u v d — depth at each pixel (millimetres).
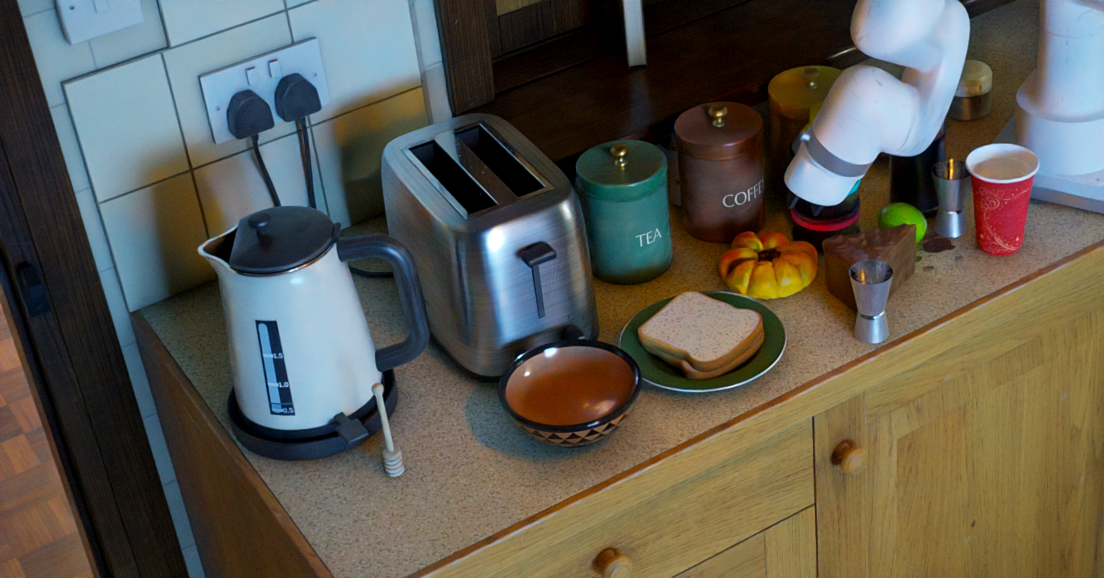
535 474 1746
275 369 1758
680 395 1828
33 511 3203
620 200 1939
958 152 2175
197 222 2053
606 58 2262
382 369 1835
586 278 1859
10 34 1835
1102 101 2050
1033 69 2332
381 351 1833
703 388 1804
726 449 1788
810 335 1892
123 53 1922
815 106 1953
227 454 1836
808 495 1937
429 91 2156
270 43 2001
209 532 2132
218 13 1951
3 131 1877
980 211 1955
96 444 2112
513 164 1901
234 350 1782
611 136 2092
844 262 1896
